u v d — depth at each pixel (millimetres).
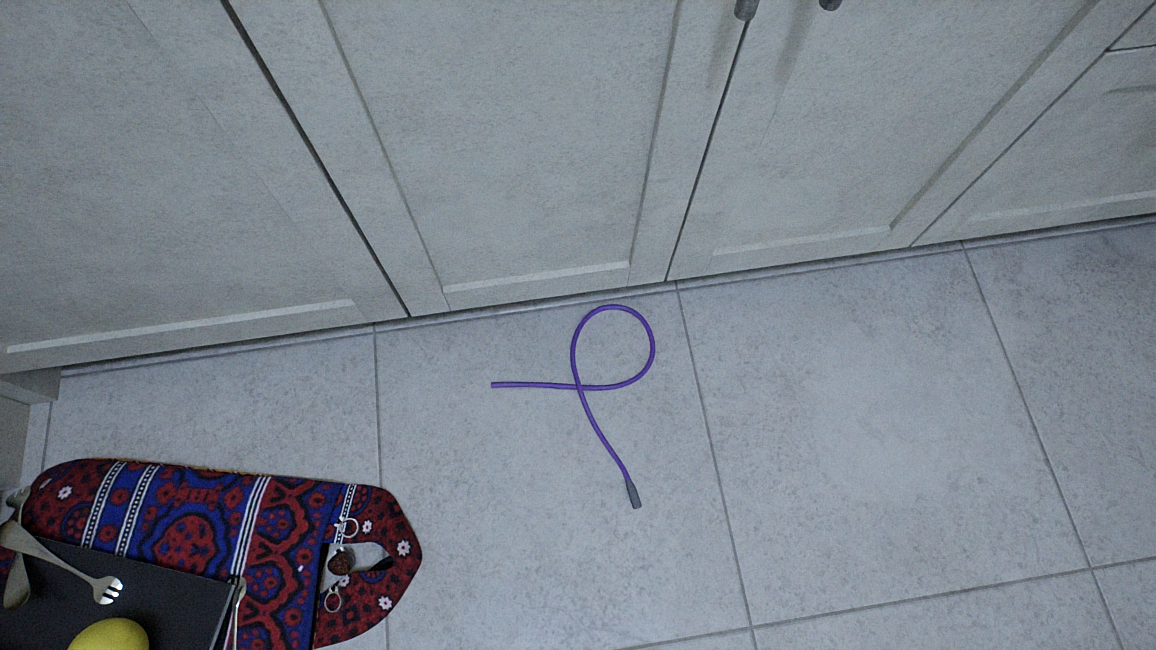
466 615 647
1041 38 431
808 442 708
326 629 633
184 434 708
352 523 663
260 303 606
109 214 451
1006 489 692
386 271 571
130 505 651
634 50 385
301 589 631
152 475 669
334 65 352
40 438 706
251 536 646
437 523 677
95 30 318
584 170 489
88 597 608
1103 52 447
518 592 654
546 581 658
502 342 747
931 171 571
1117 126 549
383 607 638
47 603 604
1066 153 578
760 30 376
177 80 354
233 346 743
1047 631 644
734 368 737
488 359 739
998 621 647
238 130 386
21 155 387
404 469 696
